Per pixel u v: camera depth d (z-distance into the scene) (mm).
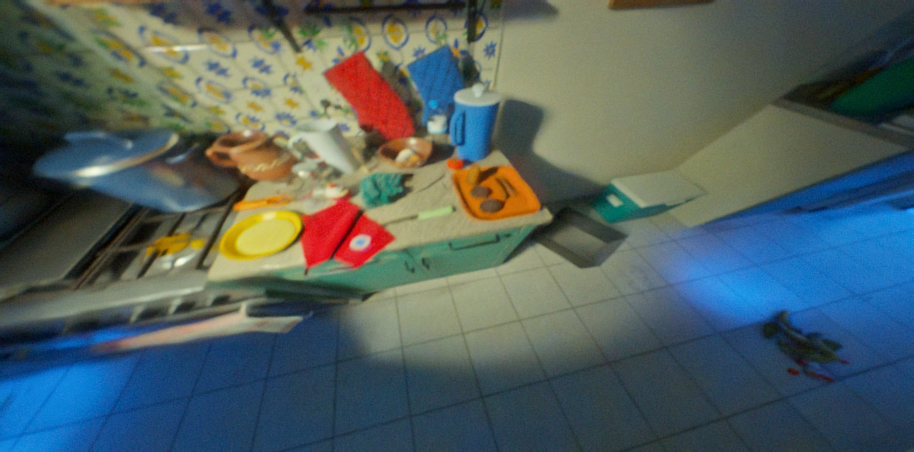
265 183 646
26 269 445
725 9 603
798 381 966
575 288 1262
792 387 953
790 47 768
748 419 888
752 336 1085
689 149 1321
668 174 1429
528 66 640
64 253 470
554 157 1108
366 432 880
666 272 1318
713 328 1112
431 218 545
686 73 782
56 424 911
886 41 829
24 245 485
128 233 518
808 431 863
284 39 472
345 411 923
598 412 909
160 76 488
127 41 428
